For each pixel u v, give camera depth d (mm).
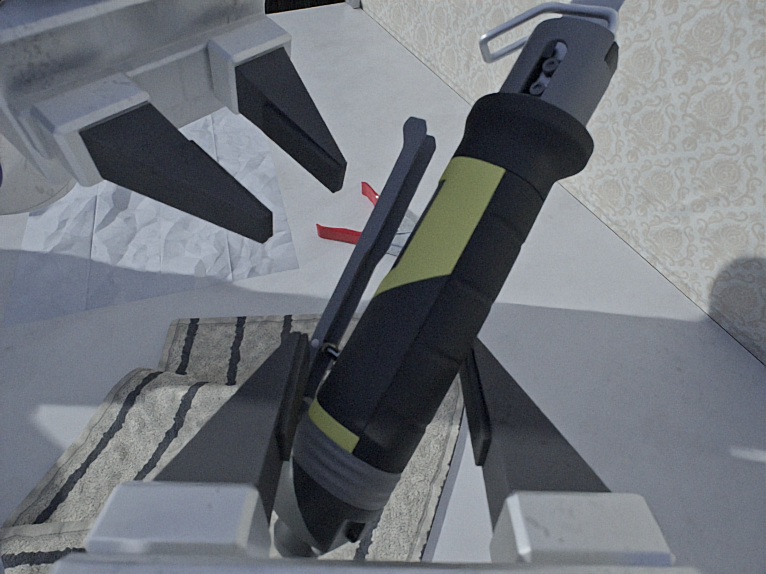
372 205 557
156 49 124
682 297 493
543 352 441
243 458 82
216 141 618
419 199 568
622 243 539
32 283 458
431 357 100
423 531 335
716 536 348
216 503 72
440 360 101
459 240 102
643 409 409
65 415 378
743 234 419
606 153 520
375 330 105
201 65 133
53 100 105
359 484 99
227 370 406
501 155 103
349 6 918
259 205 111
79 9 104
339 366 108
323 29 847
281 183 573
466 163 106
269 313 451
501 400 97
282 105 127
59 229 505
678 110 431
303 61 768
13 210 290
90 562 53
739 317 451
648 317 474
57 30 102
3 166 240
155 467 353
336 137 640
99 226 511
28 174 278
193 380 375
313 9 900
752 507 362
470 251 101
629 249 534
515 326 458
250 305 456
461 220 103
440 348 100
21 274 464
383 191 123
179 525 69
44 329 427
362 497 99
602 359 439
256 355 417
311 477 102
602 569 55
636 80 457
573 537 69
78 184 551
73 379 398
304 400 119
